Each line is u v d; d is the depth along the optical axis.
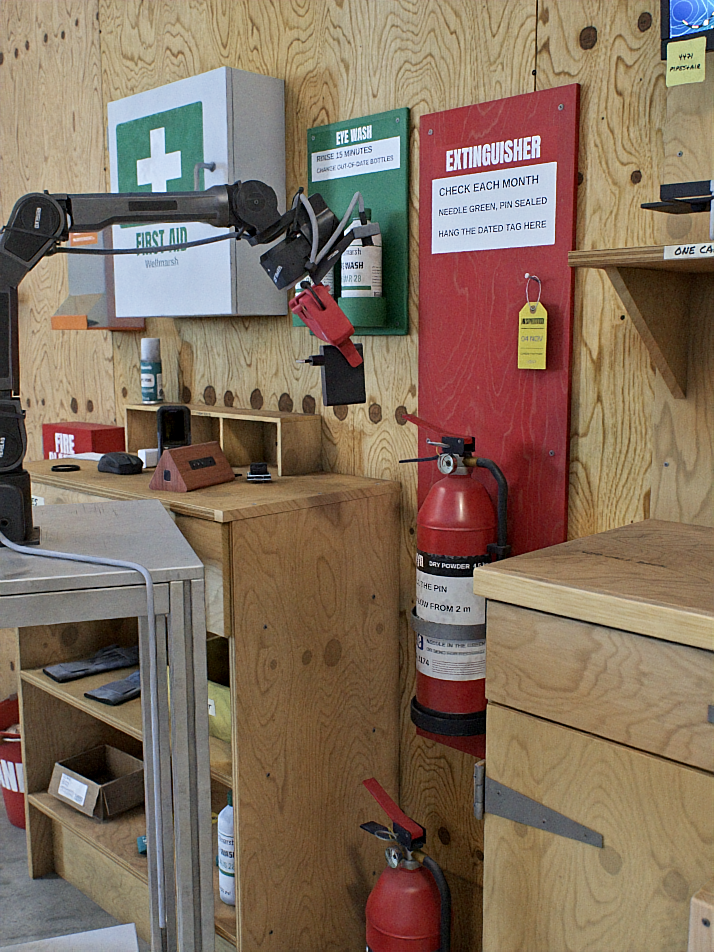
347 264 1.649
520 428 1.526
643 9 1.322
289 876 1.639
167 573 1.092
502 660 1.090
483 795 1.140
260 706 1.551
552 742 1.052
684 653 0.932
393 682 1.781
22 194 2.591
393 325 1.694
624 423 1.411
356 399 1.357
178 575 1.097
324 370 1.342
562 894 1.065
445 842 1.757
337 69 1.735
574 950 1.062
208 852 1.156
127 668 2.056
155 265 1.953
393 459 1.743
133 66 2.171
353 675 1.701
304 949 1.684
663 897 0.976
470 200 1.545
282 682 1.581
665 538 1.249
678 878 0.962
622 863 1.006
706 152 1.271
